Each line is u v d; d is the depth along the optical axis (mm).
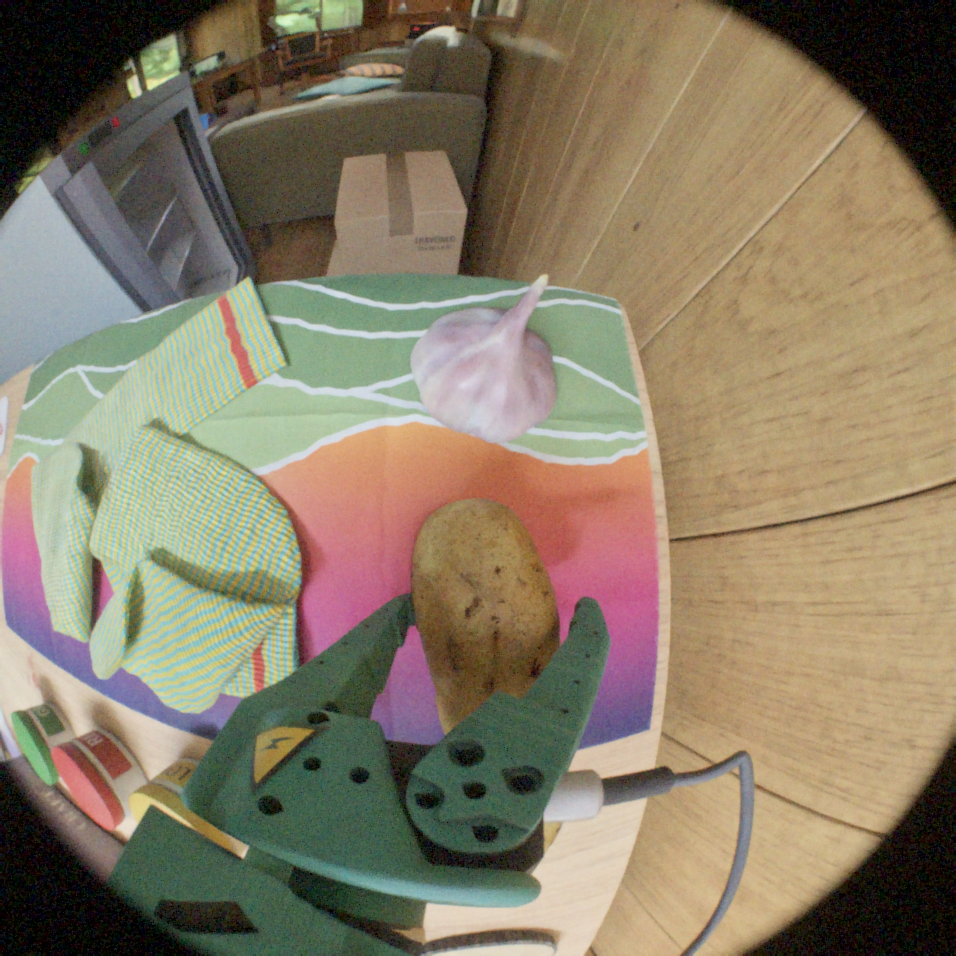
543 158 342
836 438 79
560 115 255
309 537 130
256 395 138
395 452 142
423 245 614
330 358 147
